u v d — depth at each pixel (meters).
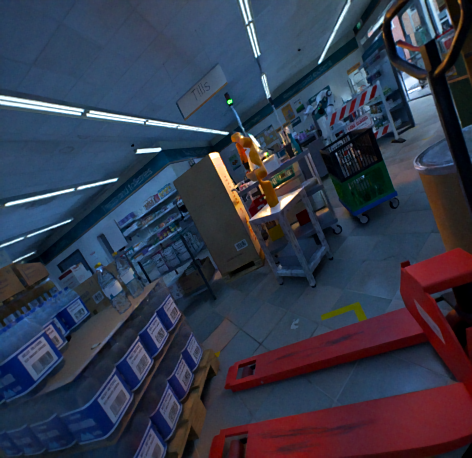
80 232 8.959
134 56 3.259
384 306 1.307
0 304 2.511
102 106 3.830
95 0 2.266
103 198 8.245
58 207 6.905
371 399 0.967
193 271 2.932
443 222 1.014
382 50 3.781
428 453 0.709
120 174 7.788
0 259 5.425
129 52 3.135
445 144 1.039
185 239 2.837
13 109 2.358
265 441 0.986
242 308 2.209
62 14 2.194
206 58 4.512
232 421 1.255
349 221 2.426
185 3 2.988
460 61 2.115
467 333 0.653
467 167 0.687
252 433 1.047
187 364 1.475
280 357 1.320
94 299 2.470
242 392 1.378
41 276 2.927
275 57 6.928
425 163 0.995
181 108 3.955
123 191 7.935
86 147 4.723
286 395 1.199
